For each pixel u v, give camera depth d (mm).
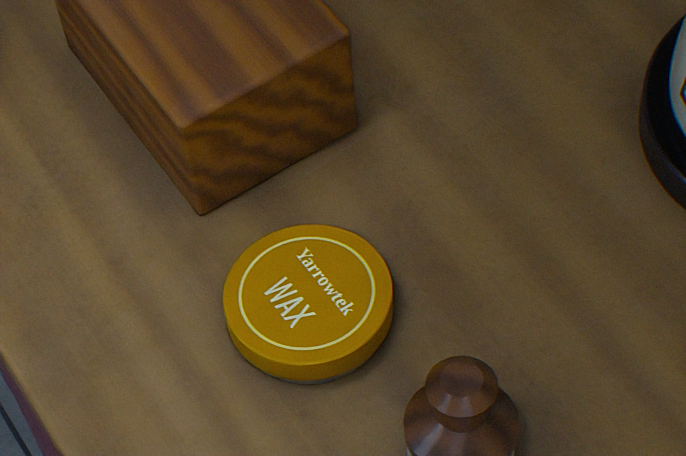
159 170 908
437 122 881
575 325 796
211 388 824
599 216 826
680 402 761
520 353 794
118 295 869
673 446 750
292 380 813
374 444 786
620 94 863
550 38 894
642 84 864
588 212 829
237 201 884
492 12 914
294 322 801
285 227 867
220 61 829
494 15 912
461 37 909
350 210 863
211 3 852
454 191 855
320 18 829
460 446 736
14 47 985
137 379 837
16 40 988
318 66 830
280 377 815
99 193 909
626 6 894
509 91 881
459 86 891
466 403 710
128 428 823
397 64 910
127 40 852
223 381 825
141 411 827
